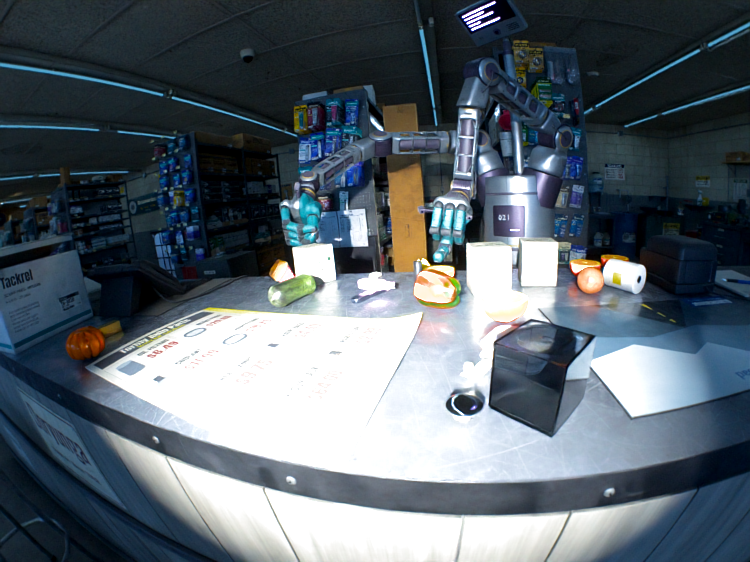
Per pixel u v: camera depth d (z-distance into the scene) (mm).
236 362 428
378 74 2978
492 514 222
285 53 2239
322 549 290
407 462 244
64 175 3203
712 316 392
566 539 218
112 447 349
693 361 292
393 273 920
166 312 710
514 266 1464
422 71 2951
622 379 300
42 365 409
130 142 3621
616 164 4911
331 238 2427
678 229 4384
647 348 350
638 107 3445
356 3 1626
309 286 739
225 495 296
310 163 2448
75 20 946
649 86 2585
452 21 1896
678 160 4266
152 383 373
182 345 492
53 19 835
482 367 361
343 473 238
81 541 734
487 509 221
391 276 887
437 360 414
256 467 263
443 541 244
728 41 1076
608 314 480
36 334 514
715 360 278
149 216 5788
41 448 568
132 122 2913
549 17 1679
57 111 1875
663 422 221
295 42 2073
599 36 1802
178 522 373
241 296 806
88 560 662
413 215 2490
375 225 2484
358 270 2517
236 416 310
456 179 1095
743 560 186
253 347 475
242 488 281
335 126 2254
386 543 261
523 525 220
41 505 821
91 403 326
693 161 3833
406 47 2354
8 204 4275
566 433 246
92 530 742
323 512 263
